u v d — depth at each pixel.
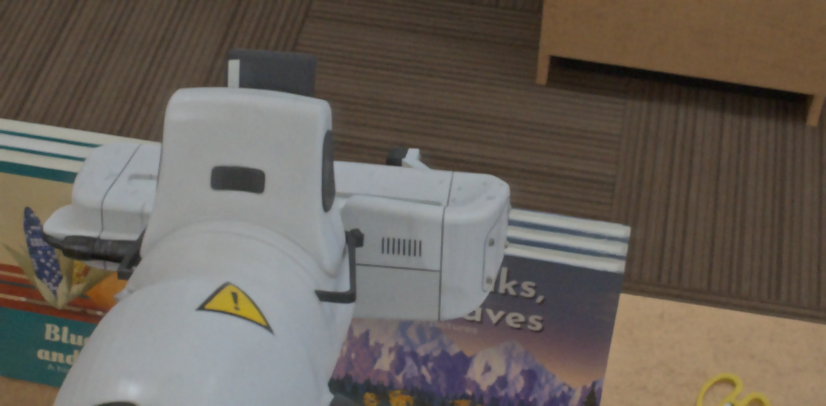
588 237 1.092
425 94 2.641
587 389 1.136
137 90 2.637
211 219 0.584
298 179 0.582
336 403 0.553
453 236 0.644
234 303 0.525
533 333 1.114
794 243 2.427
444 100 2.632
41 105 2.609
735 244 2.424
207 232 0.573
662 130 2.593
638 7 2.464
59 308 1.195
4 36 2.728
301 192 0.582
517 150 2.555
